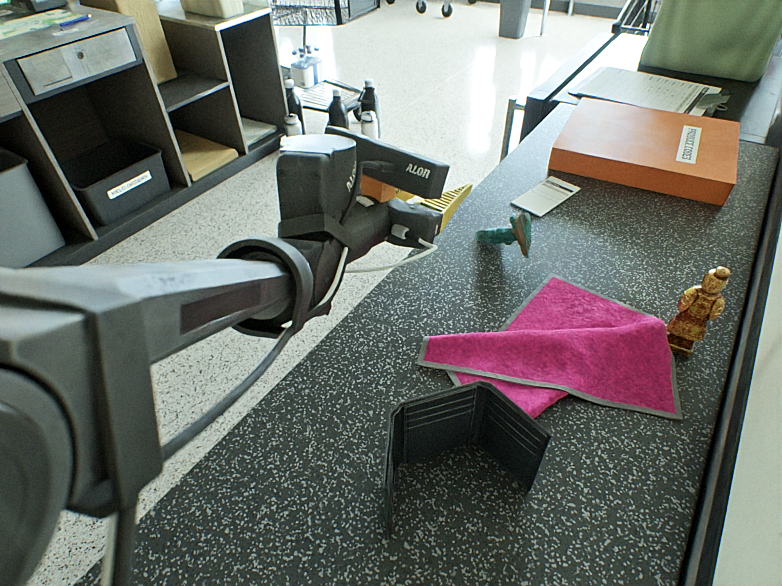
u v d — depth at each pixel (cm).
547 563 43.5
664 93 119.0
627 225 78.8
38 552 10.8
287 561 44.1
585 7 467.3
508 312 65.7
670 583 42.1
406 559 44.0
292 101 280.4
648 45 130.5
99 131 254.4
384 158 42.3
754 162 91.9
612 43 147.8
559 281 69.4
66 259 204.6
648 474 49.1
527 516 46.4
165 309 17.5
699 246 74.6
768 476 36.3
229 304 22.3
